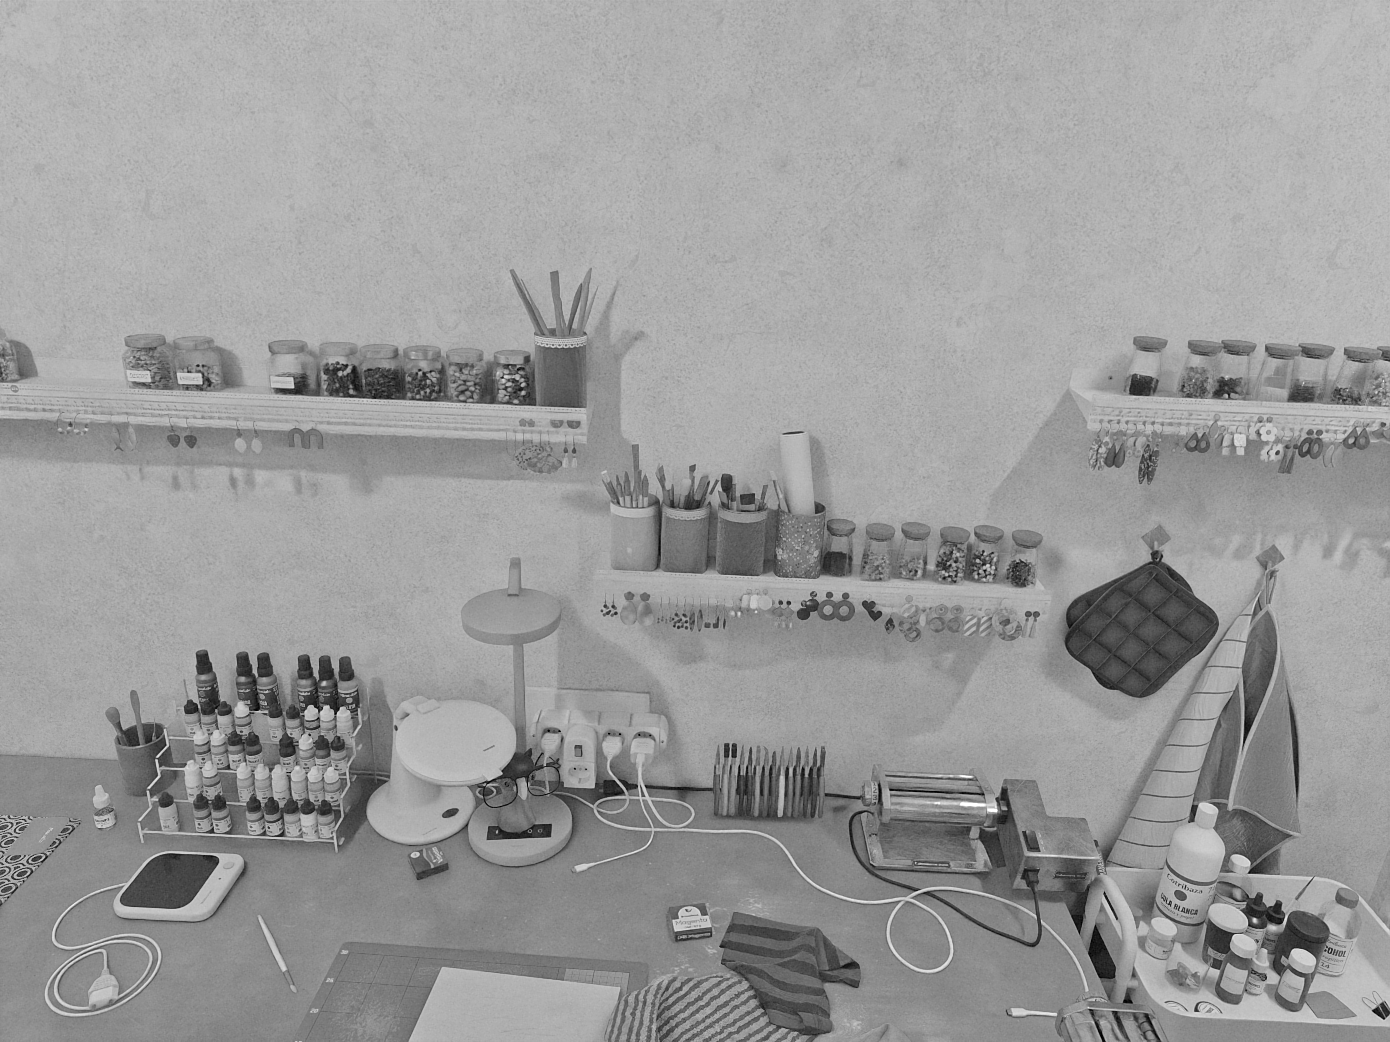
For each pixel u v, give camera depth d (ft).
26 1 4.304
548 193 4.540
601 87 4.369
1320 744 5.513
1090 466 4.606
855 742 5.591
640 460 5.005
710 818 5.426
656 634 5.370
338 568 5.275
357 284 4.717
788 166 4.469
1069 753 5.579
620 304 4.718
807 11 4.236
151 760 5.360
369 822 5.283
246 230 4.638
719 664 5.428
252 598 5.355
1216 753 5.317
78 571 5.323
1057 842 4.773
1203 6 4.189
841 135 4.415
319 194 4.569
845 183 4.489
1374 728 5.466
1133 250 4.563
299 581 5.310
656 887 4.901
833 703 5.500
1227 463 4.927
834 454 4.965
